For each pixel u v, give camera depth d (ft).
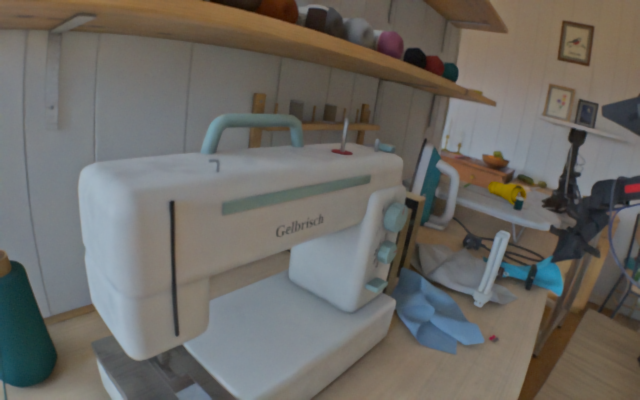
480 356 1.672
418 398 1.376
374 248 1.458
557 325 5.398
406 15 3.162
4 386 0.593
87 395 1.088
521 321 2.013
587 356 1.958
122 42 1.392
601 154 6.585
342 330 1.407
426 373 1.534
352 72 2.786
